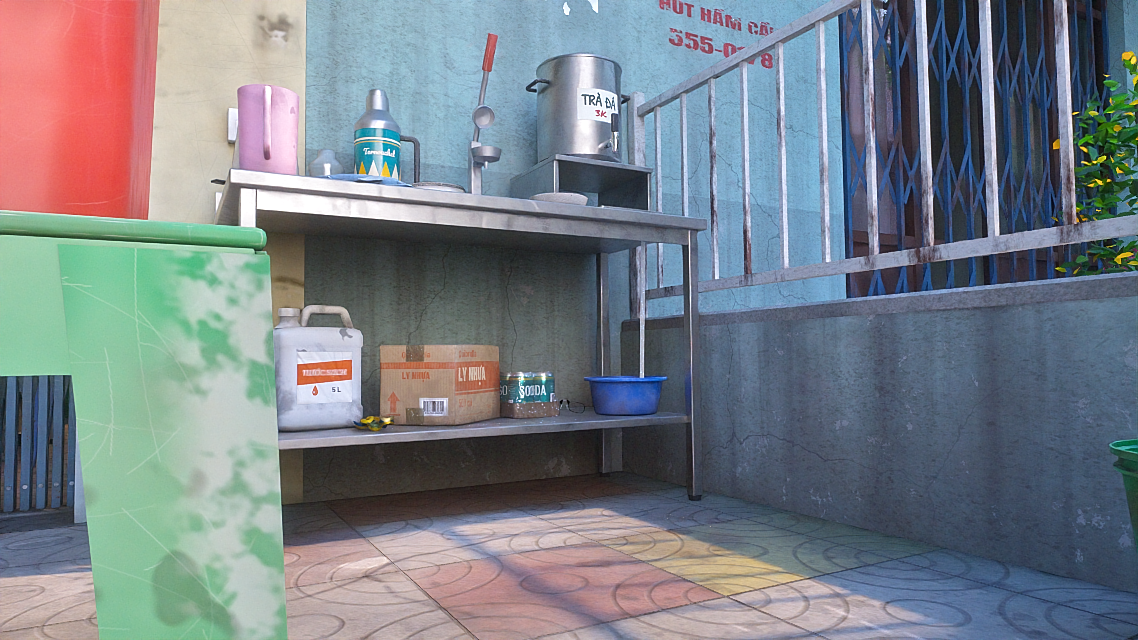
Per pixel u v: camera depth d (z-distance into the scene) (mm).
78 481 1707
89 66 271
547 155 2064
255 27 1916
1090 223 1229
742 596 1130
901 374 1490
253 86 1455
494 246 2168
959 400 1380
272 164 1461
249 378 244
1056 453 1228
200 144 1840
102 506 221
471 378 1741
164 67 1809
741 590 1159
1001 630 980
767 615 1046
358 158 1893
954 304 1391
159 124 1798
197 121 1839
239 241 247
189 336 236
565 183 2206
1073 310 1208
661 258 2328
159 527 227
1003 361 1308
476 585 1201
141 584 224
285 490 1898
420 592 1168
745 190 1978
